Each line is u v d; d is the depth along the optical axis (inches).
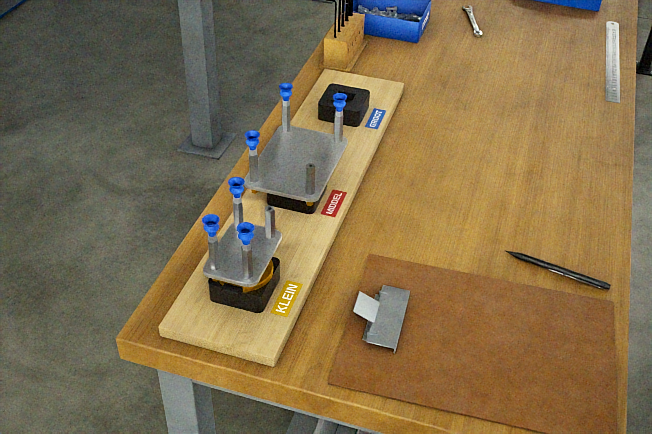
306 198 40.54
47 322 83.40
